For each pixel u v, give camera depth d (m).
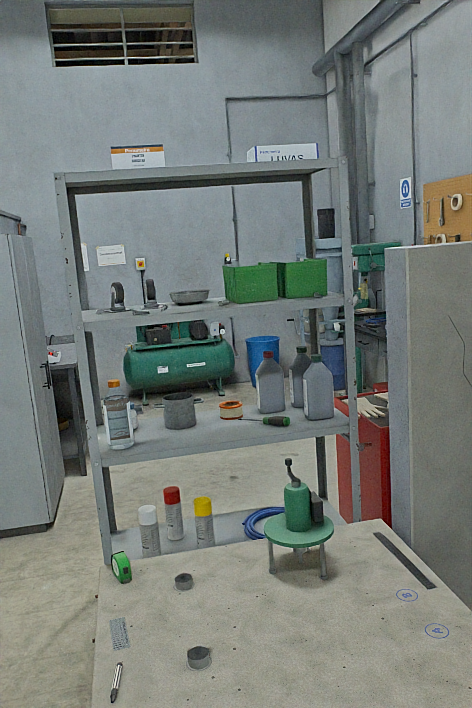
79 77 6.104
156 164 1.914
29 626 2.681
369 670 1.269
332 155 6.666
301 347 2.273
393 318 1.827
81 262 2.164
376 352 4.438
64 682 2.309
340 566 1.679
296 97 6.524
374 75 5.417
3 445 3.449
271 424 2.115
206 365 6.352
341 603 1.509
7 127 6.055
